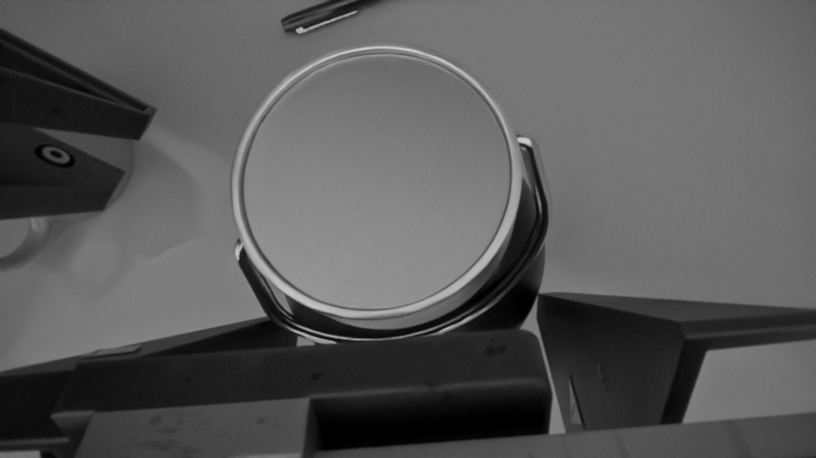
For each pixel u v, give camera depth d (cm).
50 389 6.9
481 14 38.5
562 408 14.2
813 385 30.9
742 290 32.5
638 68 36.4
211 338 10.7
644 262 33.4
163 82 39.8
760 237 33.1
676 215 33.9
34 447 6.4
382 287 10.0
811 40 35.6
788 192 33.5
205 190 37.4
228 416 5.9
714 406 31.1
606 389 10.1
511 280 12.6
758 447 5.7
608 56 36.8
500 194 10.2
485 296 12.8
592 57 36.9
